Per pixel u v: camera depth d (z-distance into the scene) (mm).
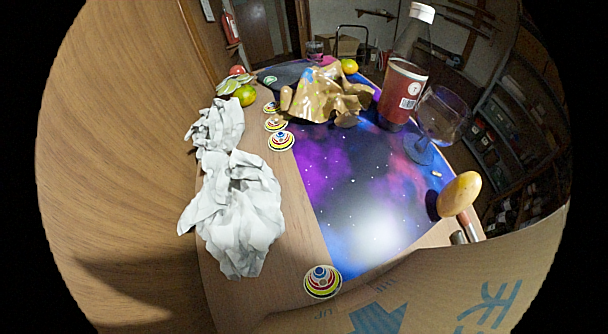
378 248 184
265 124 356
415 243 174
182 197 258
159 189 191
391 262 167
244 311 137
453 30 670
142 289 58
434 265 89
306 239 210
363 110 359
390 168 260
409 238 181
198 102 435
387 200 226
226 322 118
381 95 272
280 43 2617
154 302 61
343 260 183
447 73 958
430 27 969
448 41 851
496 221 384
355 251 188
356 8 1262
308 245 204
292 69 506
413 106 233
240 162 181
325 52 1499
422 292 63
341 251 192
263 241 142
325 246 200
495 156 620
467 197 120
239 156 180
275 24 2185
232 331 108
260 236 142
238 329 113
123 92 105
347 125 304
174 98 285
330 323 82
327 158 288
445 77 1014
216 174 194
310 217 230
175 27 233
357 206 229
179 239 195
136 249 88
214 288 158
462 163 959
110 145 86
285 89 337
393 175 251
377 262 171
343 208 231
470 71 778
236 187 272
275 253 200
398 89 216
